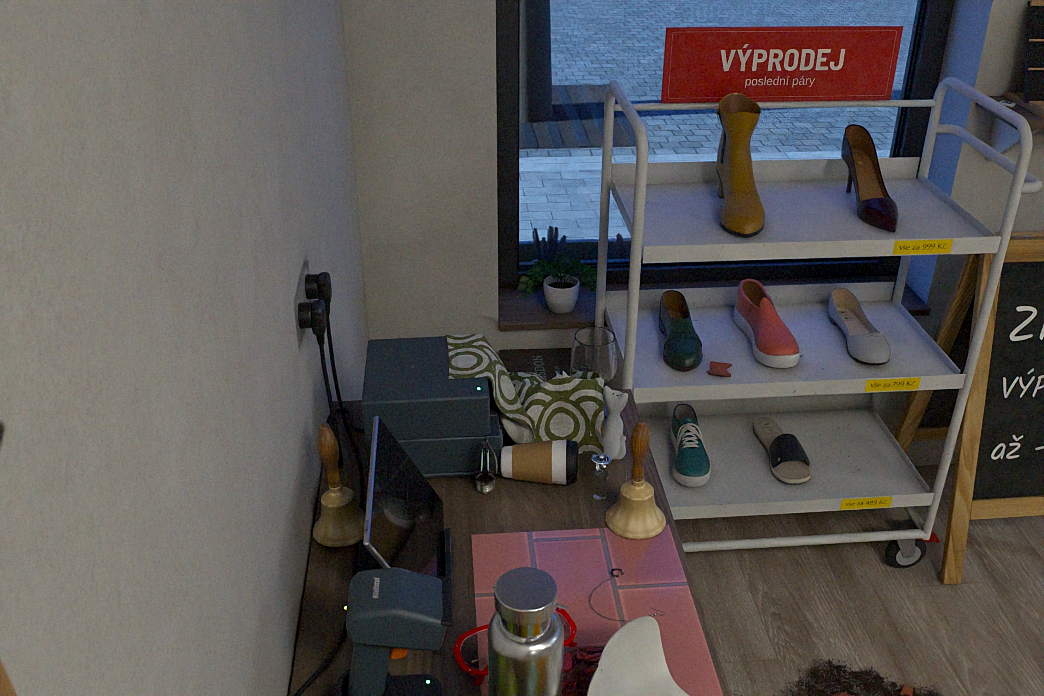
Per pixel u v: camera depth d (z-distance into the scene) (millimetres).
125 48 618
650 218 2076
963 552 2344
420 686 1084
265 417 1047
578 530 1334
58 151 503
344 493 1302
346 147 2045
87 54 549
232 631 852
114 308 582
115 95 596
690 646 1154
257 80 1068
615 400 1433
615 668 1046
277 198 1173
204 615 760
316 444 1431
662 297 2304
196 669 730
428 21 2088
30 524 453
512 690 934
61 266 503
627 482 1336
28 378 458
